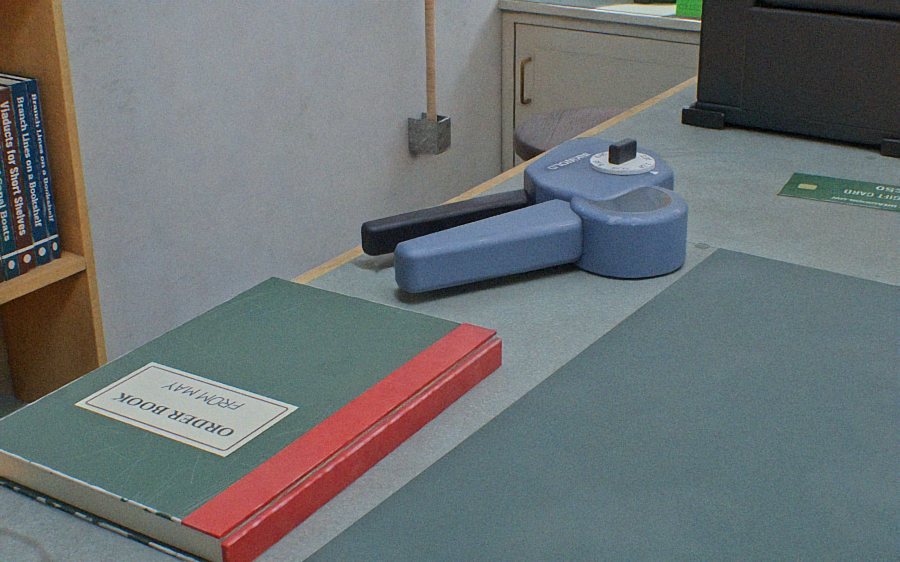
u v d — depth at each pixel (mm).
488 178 3418
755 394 603
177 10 2338
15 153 1822
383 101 2942
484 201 786
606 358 640
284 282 699
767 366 630
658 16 3043
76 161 1893
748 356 640
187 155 2438
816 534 494
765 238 806
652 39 3086
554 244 738
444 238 715
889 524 500
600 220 736
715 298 709
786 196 881
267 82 2589
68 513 521
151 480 509
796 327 672
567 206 764
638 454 553
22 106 1820
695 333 666
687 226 828
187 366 604
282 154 2676
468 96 3248
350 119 2850
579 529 500
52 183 1931
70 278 1984
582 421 580
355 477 541
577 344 665
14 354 2144
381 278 751
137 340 2427
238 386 585
